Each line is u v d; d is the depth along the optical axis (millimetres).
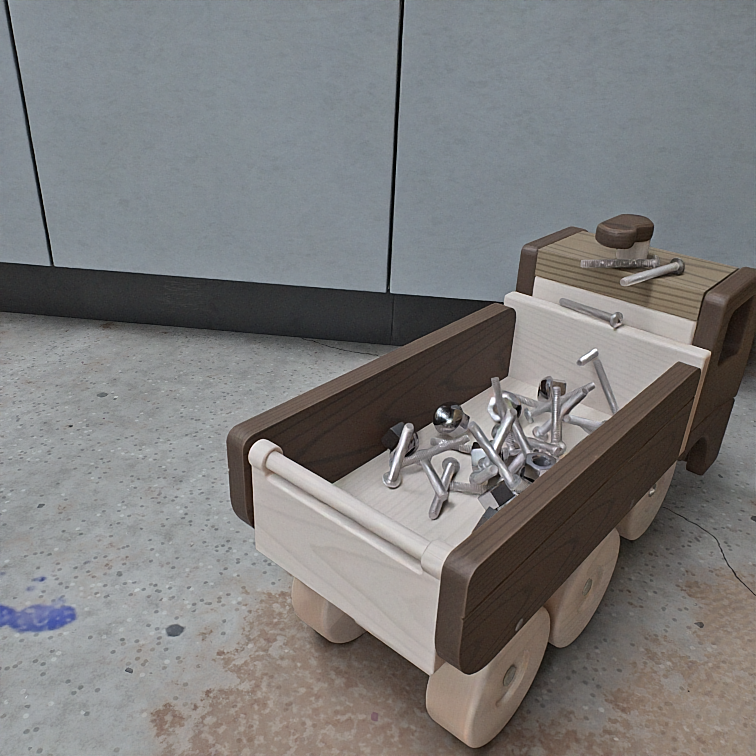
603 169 726
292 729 438
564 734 442
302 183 770
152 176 787
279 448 388
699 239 745
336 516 360
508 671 421
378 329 923
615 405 525
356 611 371
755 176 711
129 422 743
